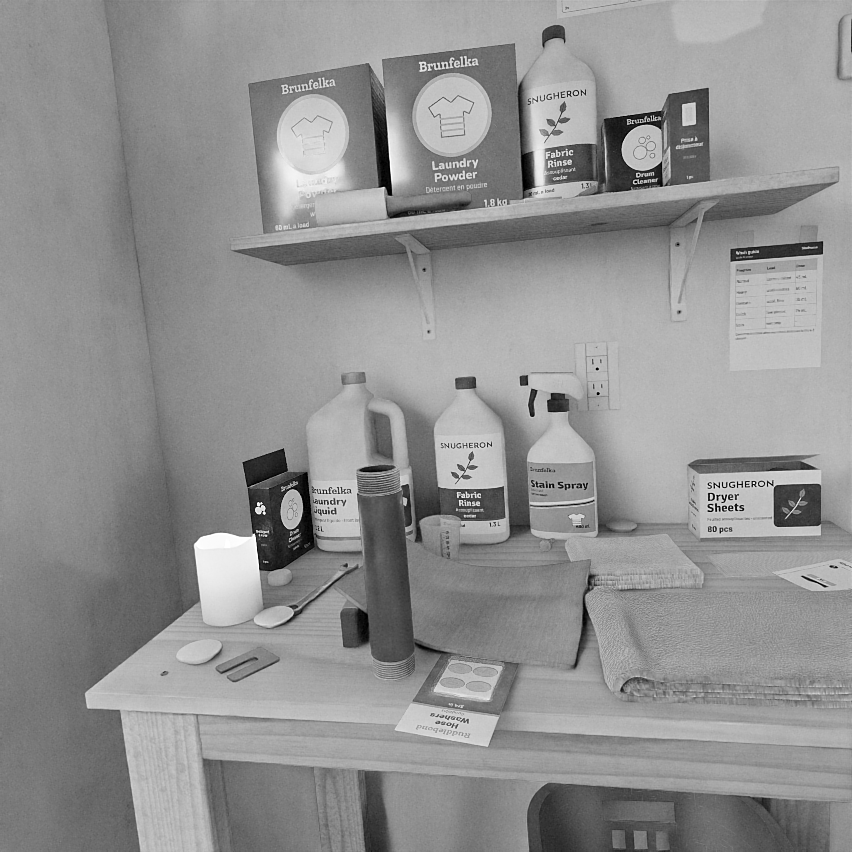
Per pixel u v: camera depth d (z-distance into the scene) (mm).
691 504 931
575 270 980
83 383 971
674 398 978
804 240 910
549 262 986
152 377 1147
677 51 910
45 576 878
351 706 551
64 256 944
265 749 598
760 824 878
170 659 661
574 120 856
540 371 1012
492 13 952
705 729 493
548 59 862
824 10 868
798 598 646
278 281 1078
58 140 944
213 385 1129
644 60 920
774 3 879
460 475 942
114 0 1065
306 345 1084
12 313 844
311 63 1015
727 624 606
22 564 840
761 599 651
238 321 1102
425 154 872
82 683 937
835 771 497
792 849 821
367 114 879
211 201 1081
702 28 900
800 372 938
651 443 994
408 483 958
